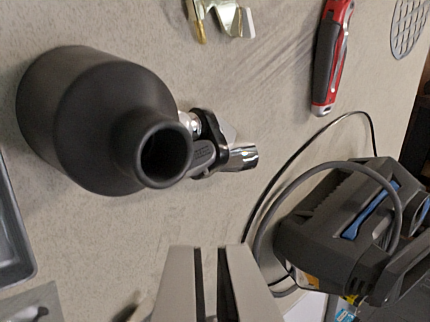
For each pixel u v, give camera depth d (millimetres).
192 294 80
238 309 77
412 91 589
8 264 225
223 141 272
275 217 443
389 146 618
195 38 259
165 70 252
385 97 526
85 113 174
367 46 431
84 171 187
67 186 236
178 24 245
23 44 187
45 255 246
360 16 395
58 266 256
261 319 74
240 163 313
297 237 414
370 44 434
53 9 191
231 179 353
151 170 199
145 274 322
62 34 198
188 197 321
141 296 330
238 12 270
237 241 405
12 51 185
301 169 440
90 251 270
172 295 79
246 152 316
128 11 218
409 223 444
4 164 185
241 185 368
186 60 261
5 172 187
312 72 375
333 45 347
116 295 308
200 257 97
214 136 268
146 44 235
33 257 217
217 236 375
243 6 270
